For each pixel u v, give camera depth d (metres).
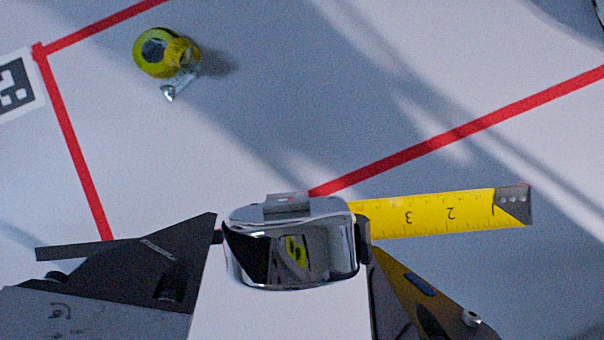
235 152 0.397
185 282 0.115
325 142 0.391
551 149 0.375
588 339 0.353
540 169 0.373
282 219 0.142
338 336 0.368
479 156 0.379
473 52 0.391
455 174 0.378
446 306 0.139
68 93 0.417
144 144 0.404
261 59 0.406
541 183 0.372
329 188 0.385
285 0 0.412
